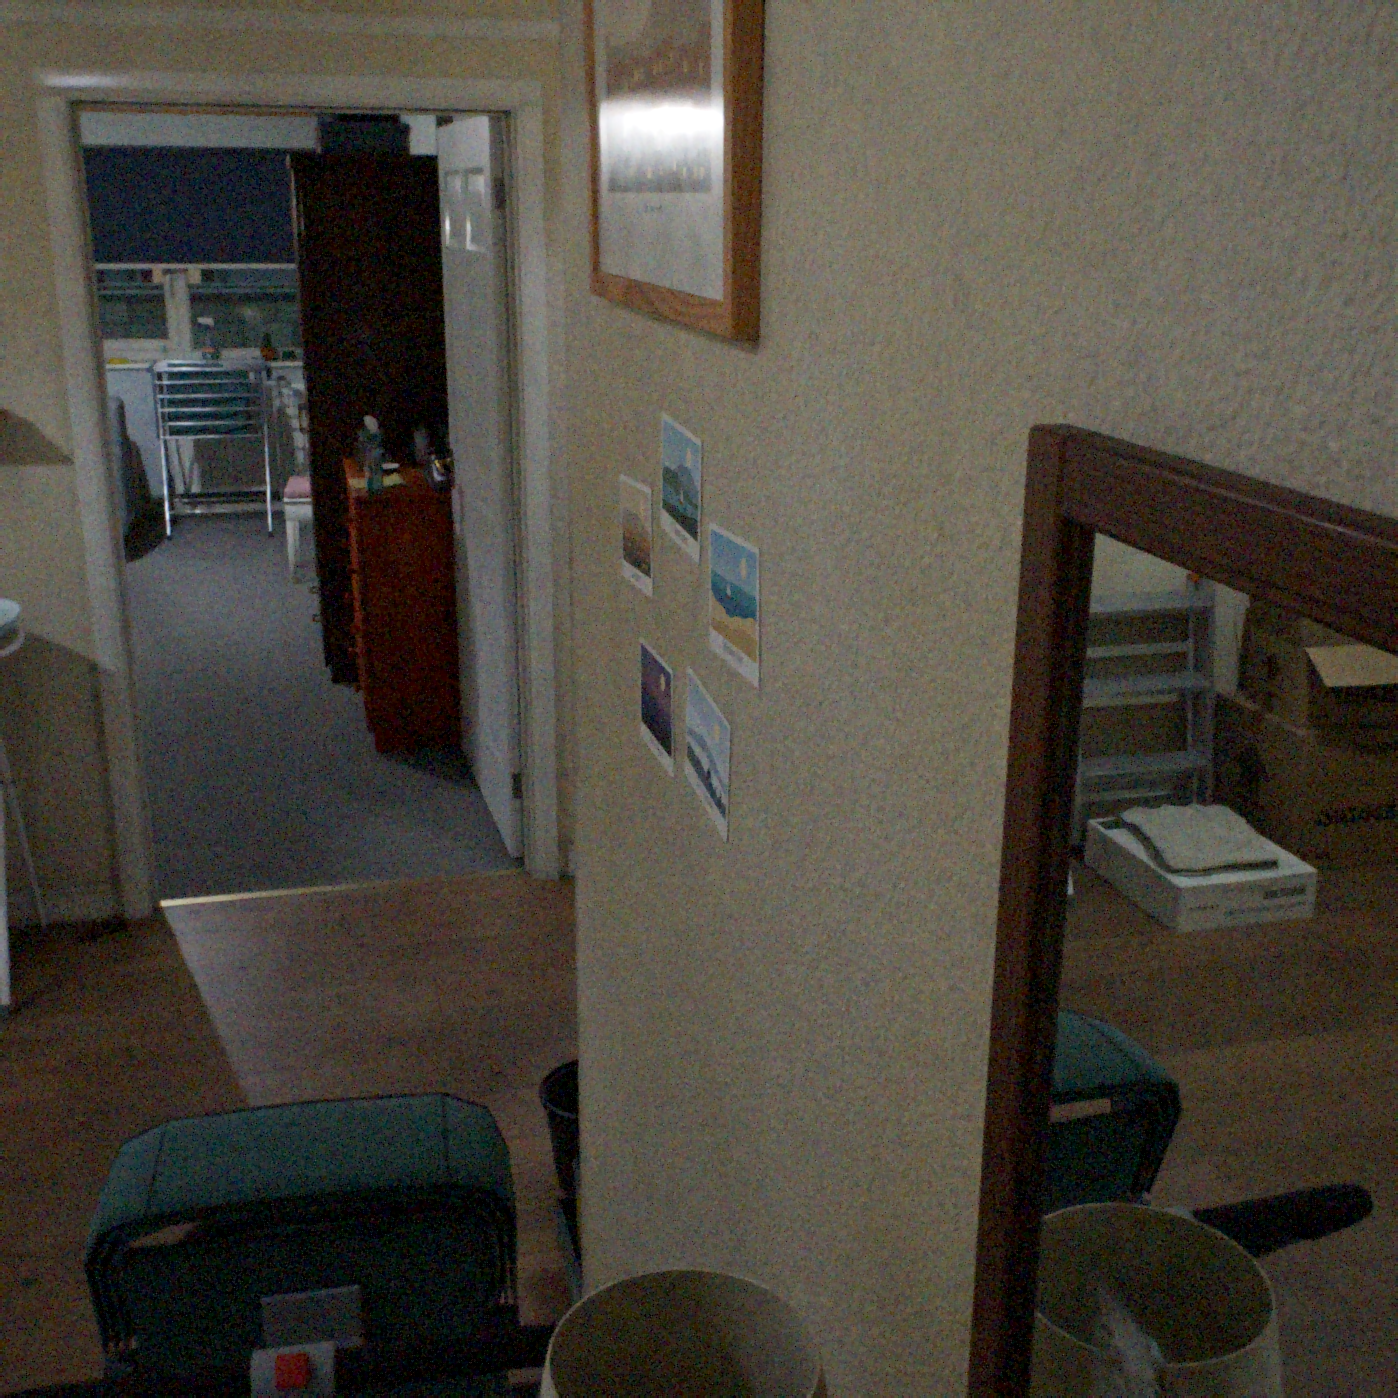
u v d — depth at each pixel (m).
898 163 0.877
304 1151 1.493
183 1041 3.660
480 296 4.421
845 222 0.965
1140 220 0.635
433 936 4.186
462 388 4.900
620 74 1.472
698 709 1.406
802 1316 0.926
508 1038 3.684
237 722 5.857
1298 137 0.534
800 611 1.103
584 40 1.592
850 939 1.045
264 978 3.956
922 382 0.864
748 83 1.103
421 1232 1.512
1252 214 0.562
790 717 1.143
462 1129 1.550
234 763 5.438
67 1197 3.093
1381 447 0.504
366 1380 1.220
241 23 3.740
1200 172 0.592
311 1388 1.205
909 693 0.913
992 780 0.809
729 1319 0.977
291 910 4.330
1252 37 0.556
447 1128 1.540
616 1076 1.950
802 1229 1.200
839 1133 1.096
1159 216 0.621
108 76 3.700
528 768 4.473
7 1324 2.747
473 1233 1.525
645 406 1.541
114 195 9.036
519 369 4.131
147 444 9.416
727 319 1.155
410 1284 1.542
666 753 1.546
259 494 9.652
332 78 3.816
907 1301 0.985
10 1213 3.043
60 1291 2.830
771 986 1.239
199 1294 1.496
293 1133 1.523
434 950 4.109
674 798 1.531
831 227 0.990
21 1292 2.827
